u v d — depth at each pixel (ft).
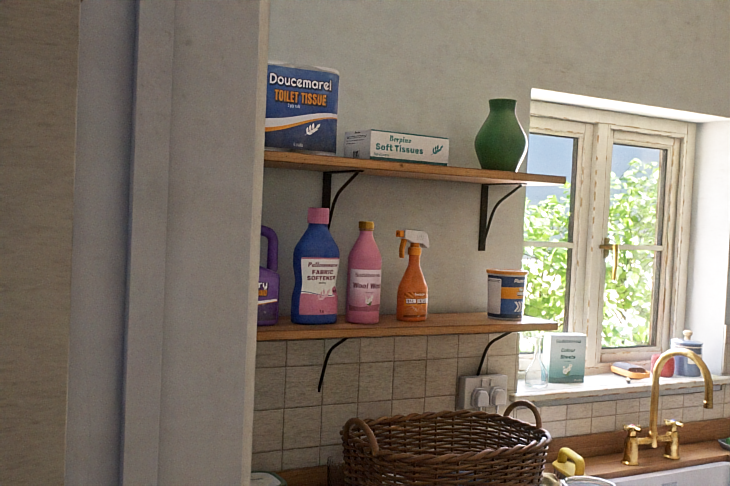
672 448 8.371
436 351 7.355
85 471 2.153
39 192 1.926
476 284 7.569
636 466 8.056
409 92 7.106
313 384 6.773
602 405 8.397
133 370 2.161
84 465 2.151
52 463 1.971
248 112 2.319
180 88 2.221
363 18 6.849
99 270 2.143
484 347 7.617
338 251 6.282
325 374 6.822
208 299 2.291
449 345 7.421
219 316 2.310
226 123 2.289
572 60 7.989
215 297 2.301
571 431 8.207
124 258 2.173
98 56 2.113
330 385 6.850
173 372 2.254
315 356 6.768
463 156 7.420
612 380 8.721
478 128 7.485
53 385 1.963
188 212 2.250
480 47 7.447
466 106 7.407
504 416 6.776
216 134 2.277
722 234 9.339
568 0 7.924
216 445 2.326
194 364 2.282
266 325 5.966
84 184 2.113
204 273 2.282
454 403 7.484
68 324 1.972
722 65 9.051
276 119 5.893
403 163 6.231
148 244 2.162
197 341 2.283
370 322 6.356
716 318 9.383
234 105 2.298
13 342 1.917
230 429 2.344
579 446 8.217
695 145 9.682
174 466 2.270
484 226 7.560
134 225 2.142
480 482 5.735
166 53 2.158
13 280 1.910
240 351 2.346
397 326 6.311
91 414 2.153
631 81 8.390
